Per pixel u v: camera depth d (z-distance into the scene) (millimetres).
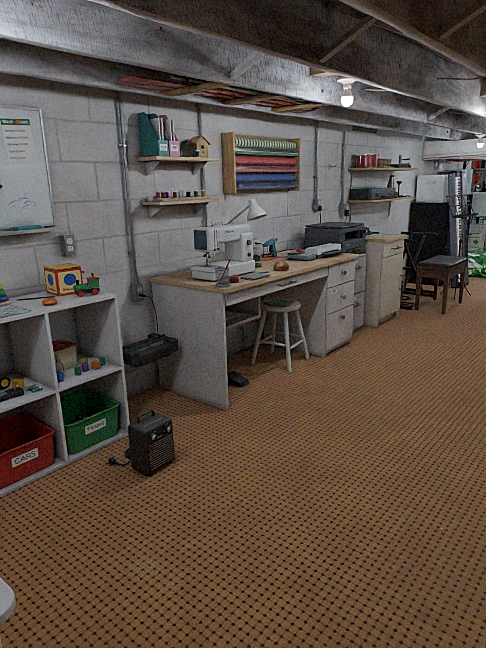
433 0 1552
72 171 2573
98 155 2675
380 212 5485
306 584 1634
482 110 3569
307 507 2018
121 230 2867
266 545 1813
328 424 2700
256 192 3761
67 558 1774
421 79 2666
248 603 1566
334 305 3691
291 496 2091
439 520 1924
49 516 2003
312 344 3777
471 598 1566
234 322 3068
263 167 3608
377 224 5475
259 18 1616
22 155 2348
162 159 2797
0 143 2263
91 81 2167
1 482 2154
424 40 1609
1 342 2419
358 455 2390
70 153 2549
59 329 2650
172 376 3145
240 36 1560
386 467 2285
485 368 3438
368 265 4356
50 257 2555
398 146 5571
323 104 2910
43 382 2318
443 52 1765
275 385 3236
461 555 1744
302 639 1439
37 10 1506
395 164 5097
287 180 3906
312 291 3666
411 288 5798
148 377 3211
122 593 1616
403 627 1470
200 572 1695
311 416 2797
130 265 2956
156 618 1520
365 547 1791
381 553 1761
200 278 2921
